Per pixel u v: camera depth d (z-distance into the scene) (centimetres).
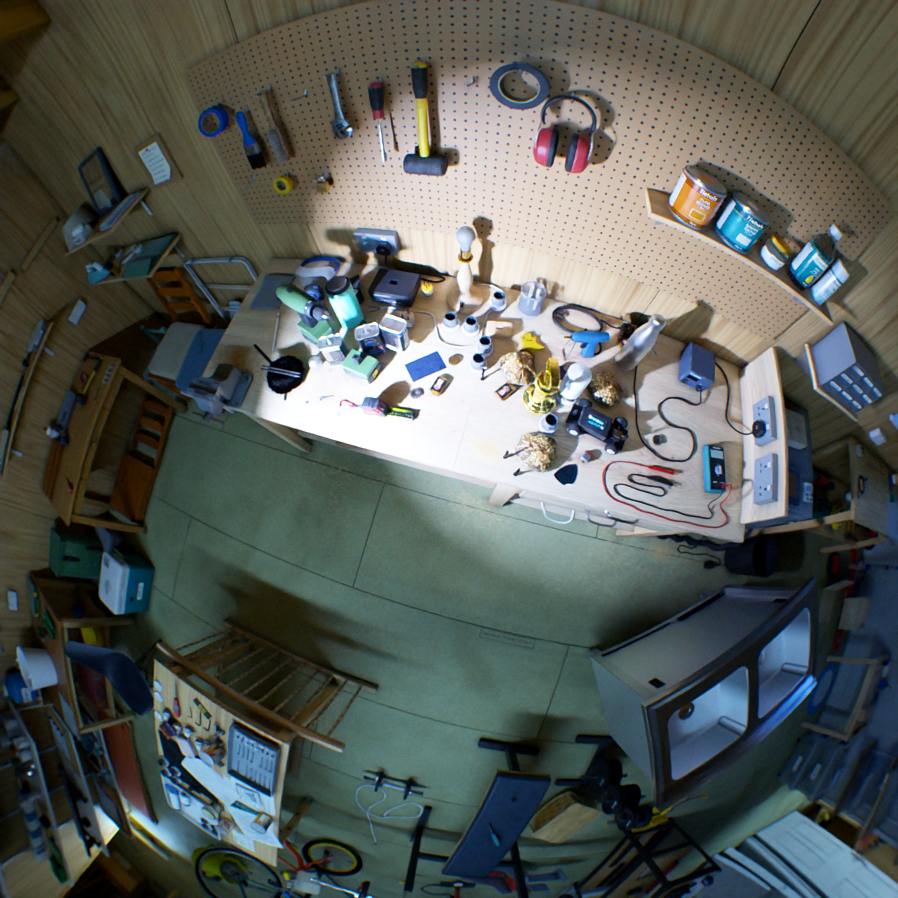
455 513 181.4
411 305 109.9
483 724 149.4
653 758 73.2
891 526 78.0
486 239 91.7
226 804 71.2
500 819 96.7
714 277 73.2
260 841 64.3
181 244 115.8
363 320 107.7
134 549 175.7
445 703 153.5
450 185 75.6
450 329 106.3
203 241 113.9
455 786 137.2
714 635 107.0
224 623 160.5
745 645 82.1
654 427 98.0
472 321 106.0
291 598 169.7
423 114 52.3
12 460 80.7
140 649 155.1
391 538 178.4
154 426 193.0
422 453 97.3
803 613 86.0
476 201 79.0
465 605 168.3
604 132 48.8
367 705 153.1
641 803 121.9
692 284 79.5
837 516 97.8
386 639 163.8
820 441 116.2
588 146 49.8
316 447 192.9
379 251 102.6
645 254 77.5
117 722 110.0
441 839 122.2
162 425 200.5
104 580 136.8
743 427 96.9
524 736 146.3
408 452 97.4
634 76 31.4
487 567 173.4
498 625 164.9
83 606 135.3
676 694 80.3
